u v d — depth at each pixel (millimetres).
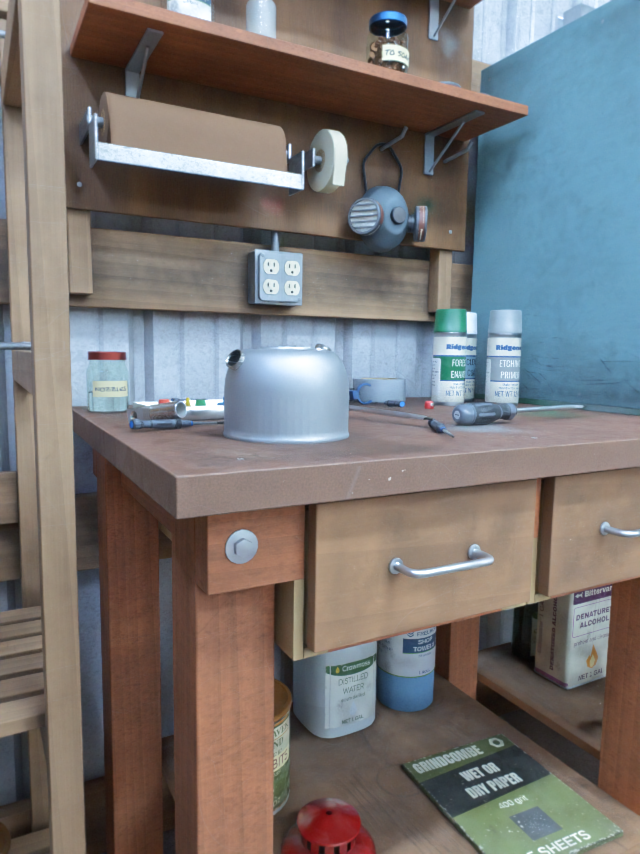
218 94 1169
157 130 1000
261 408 731
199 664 652
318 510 632
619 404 1163
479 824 1029
